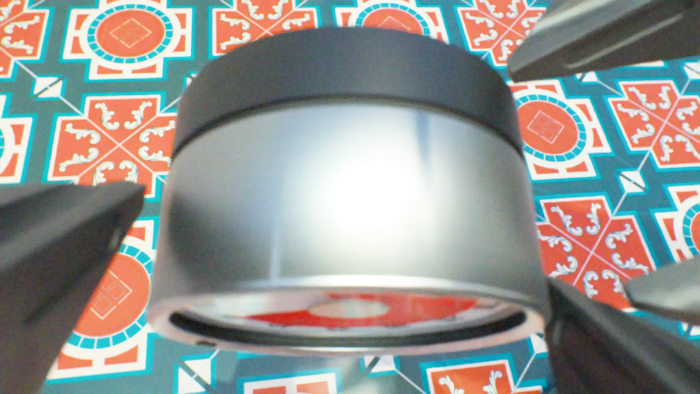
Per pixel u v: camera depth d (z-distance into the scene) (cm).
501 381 38.6
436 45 9.2
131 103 46.9
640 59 12.7
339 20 54.8
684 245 46.0
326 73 8.5
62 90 46.8
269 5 54.7
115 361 36.4
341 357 38.2
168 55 50.1
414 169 7.9
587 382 8.6
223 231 7.9
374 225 7.4
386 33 8.9
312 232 7.4
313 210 7.6
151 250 40.5
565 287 10.2
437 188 7.9
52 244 6.4
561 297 9.8
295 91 8.5
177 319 10.8
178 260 8.4
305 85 8.5
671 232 46.5
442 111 8.7
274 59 8.9
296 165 7.9
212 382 36.4
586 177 48.4
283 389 36.7
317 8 55.3
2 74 46.9
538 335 40.6
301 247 7.4
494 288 7.7
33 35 49.5
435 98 8.7
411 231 7.5
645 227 46.5
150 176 43.6
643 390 7.3
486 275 7.7
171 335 10.9
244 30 52.7
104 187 9.1
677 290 8.7
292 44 8.9
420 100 8.5
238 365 37.1
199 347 37.4
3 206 7.1
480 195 8.3
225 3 54.2
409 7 56.9
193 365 36.8
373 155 7.9
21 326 6.1
